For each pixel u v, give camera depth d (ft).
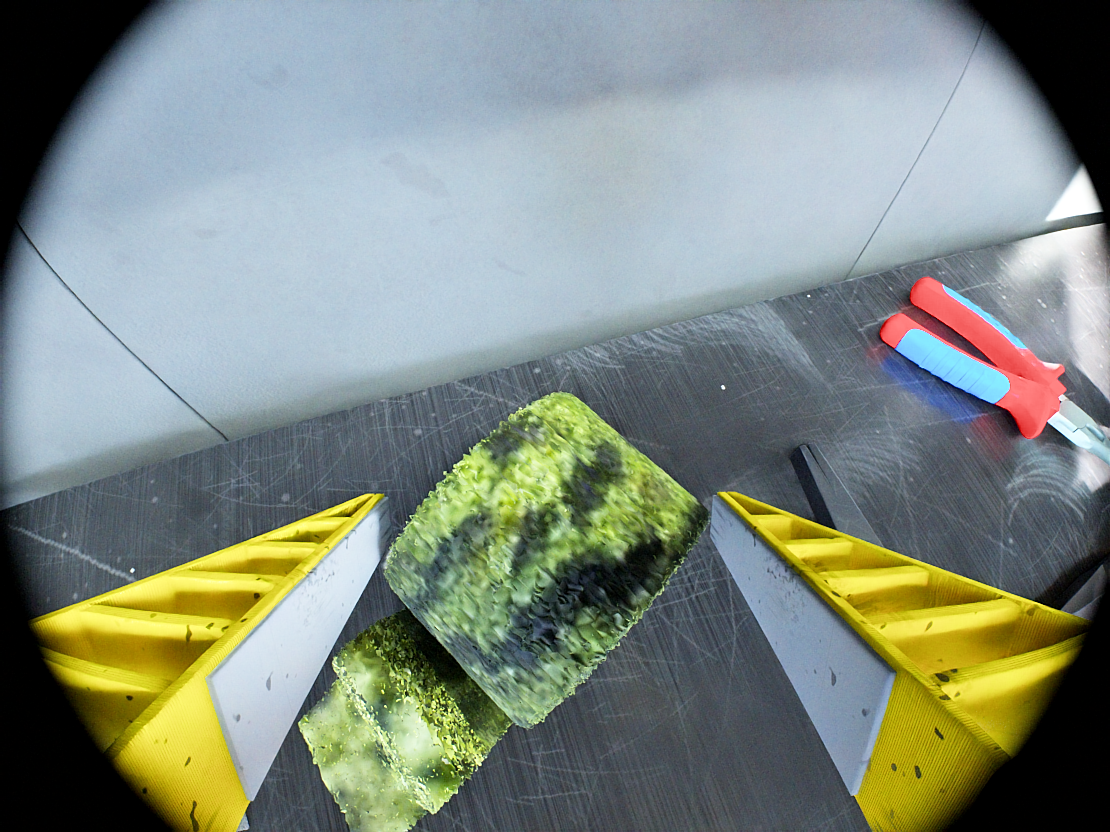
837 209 0.976
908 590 0.235
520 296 0.905
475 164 0.664
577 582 0.290
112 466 0.910
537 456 0.324
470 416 0.884
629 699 0.656
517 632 0.294
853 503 0.754
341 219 0.665
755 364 0.946
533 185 0.721
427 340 0.923
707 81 0.659
